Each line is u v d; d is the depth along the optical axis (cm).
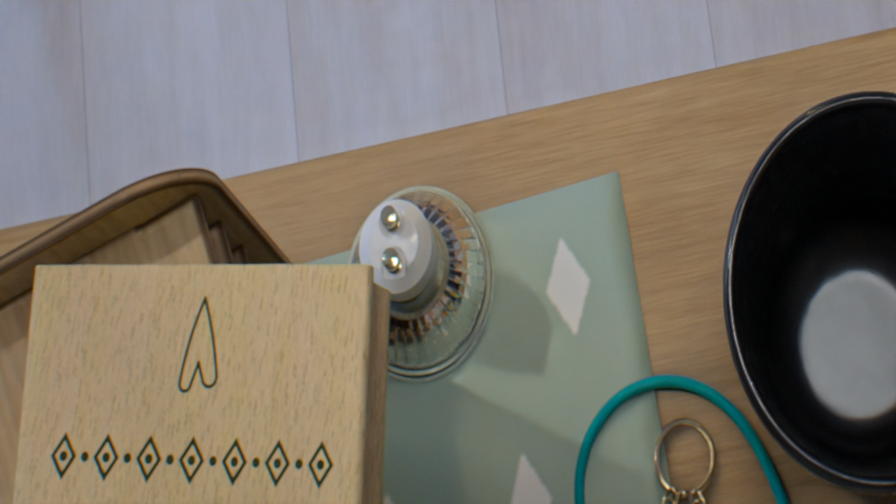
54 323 35.9
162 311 35.9
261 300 35.9
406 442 53.8
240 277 36.0
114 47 152.9
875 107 46.9
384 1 152.6
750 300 48.9
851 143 48.7
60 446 35.3
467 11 152.0
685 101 55.8
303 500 34.8
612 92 56.1
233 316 35.8
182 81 151.9
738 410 53.2
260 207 55.8
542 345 54.2
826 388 52.7
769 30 150.2
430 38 151.6
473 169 55.7
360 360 35.5
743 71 56.0
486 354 54.2
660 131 55.7
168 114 151.2
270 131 150.4
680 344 54.0
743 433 53.1
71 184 150.2
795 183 49.1
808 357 52.9
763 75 55.9
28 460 35.2
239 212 41.8
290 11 152.8
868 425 52.3
